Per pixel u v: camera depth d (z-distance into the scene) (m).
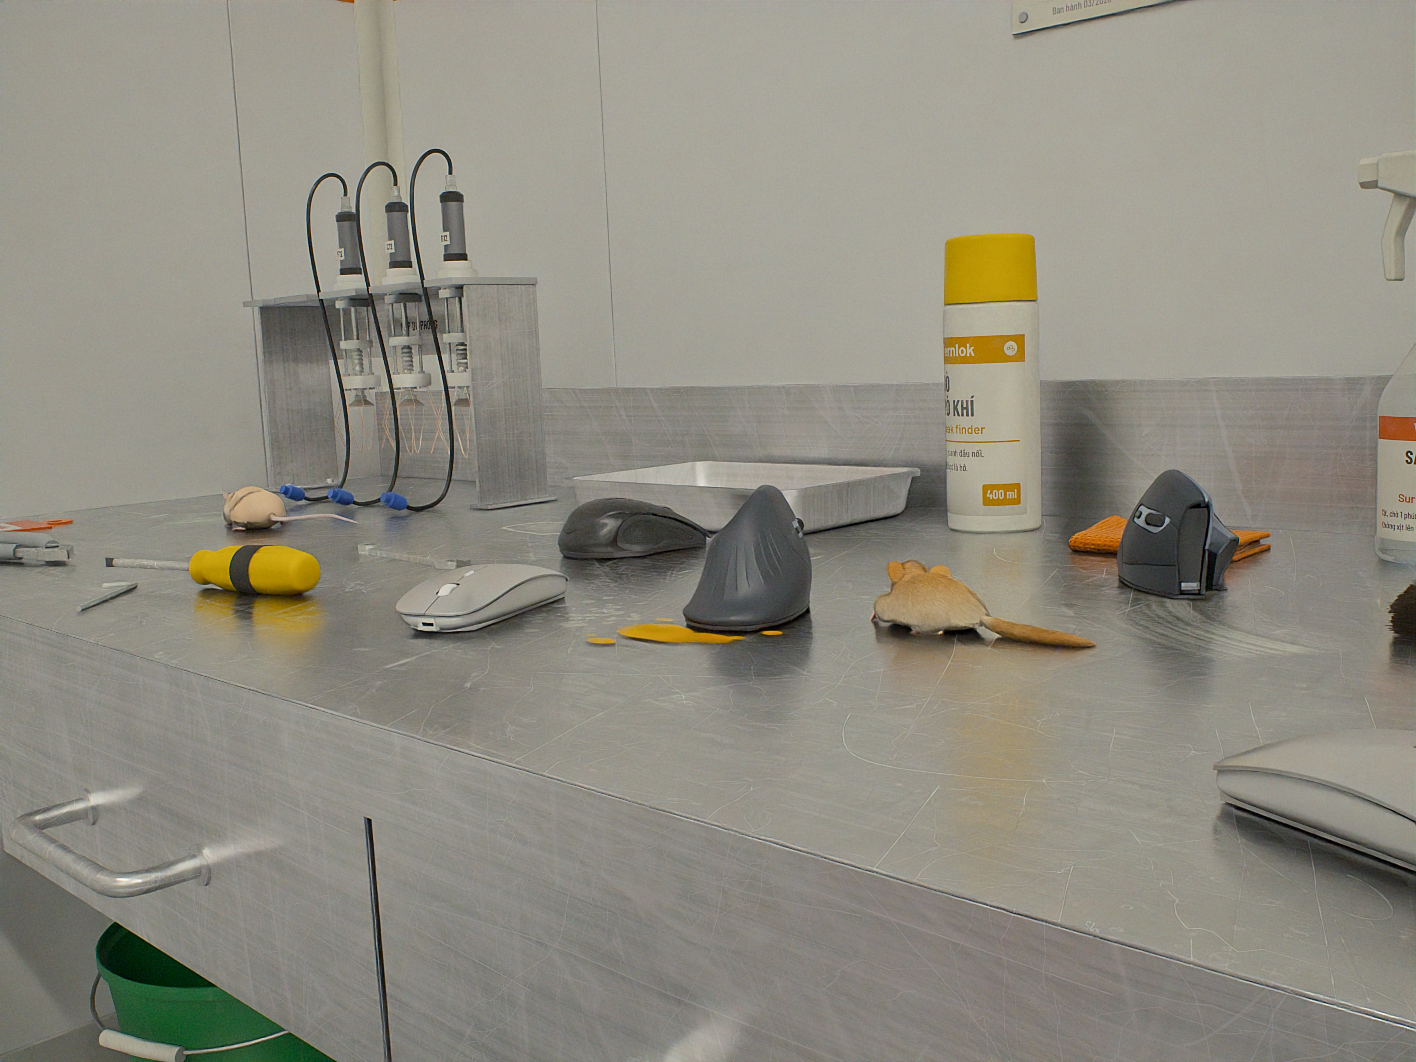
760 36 1.269
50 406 1.435
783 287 1.289
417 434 1.583
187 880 0.669
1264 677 0.528
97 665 0.706
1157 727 0.469
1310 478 0.883
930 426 1.084
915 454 1.098
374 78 1.684
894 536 0.949
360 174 1.681
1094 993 0.314
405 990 0.554
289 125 1.609
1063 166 1.073
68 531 1.207
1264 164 0.965
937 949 0.345
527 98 1.510
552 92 1.480
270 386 1.478
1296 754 0.364
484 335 1.222
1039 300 1.103
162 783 0.697
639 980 0.448
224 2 1.542
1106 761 0.435
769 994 0.406
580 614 0.718
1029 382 0.934
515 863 0.468
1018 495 0.938
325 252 1.654
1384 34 0.899
